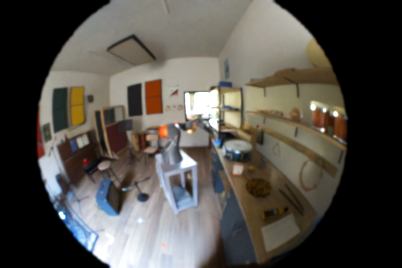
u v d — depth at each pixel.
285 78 0.454
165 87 3.251
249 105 1.510
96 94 2.432
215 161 1.597
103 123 2.296
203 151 3.479
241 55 1.352
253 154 1.218
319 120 0.208
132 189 1.691
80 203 0.704
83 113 1.866
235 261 0.223
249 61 1.174
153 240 0.716
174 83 3.212
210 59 2.931
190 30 1.370
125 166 2.510
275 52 0.558
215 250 0.582
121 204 1.232
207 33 1.476
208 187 1.852
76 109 1.513
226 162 1.118
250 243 0.243
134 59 1.684
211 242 0.724
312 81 0.235
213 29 1.293
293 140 0.600
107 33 0.640
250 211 0.457
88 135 1.981
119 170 2.277
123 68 2.735
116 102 3.367
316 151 0.306
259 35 0.639
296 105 0.534
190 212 1.288
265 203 0.474
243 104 1.734
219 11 0.671
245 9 0.425
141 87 3.220
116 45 0.877
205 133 3.676
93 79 2.048
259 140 1.161
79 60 0.759
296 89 0.483
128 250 0.398
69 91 1.056
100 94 2.662
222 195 1.419
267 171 0.822
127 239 0.589
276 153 0.882
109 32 0.649
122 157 3.025
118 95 3.287
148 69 3.041
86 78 1.669
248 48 1.047
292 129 0.627
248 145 1.154
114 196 1.169
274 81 0.640
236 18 0.766
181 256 0.511
